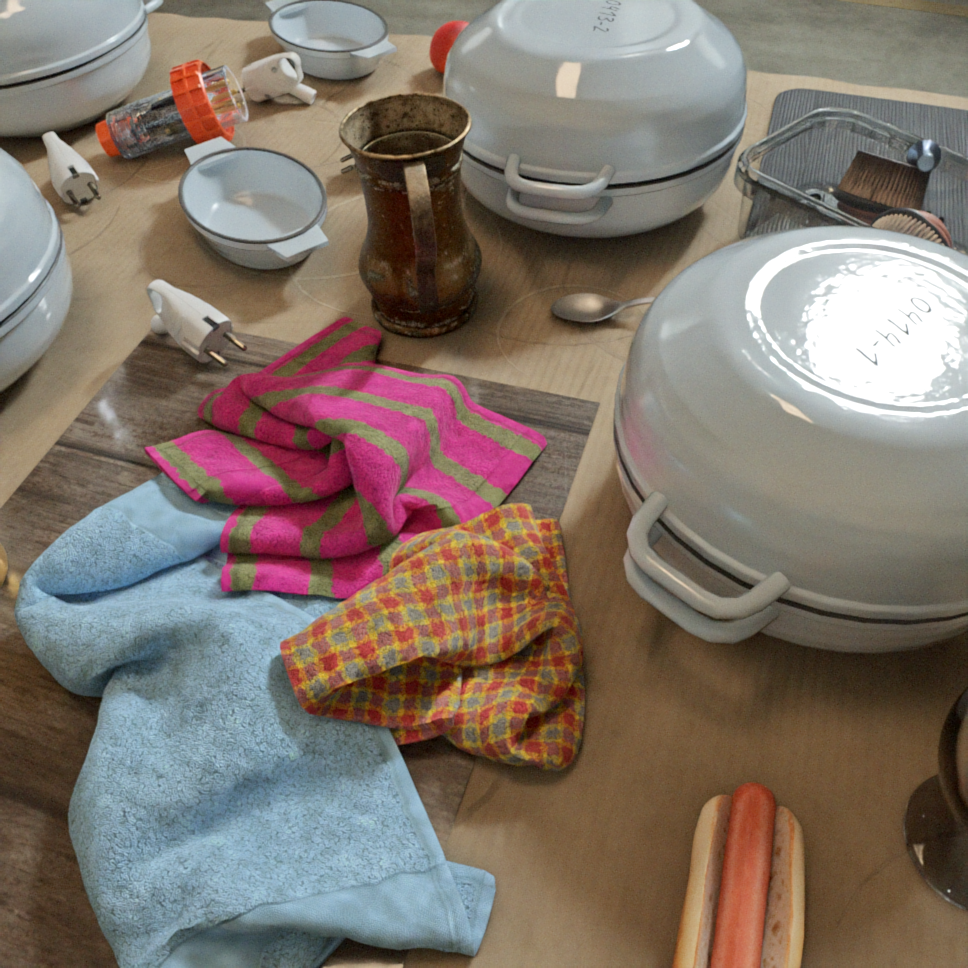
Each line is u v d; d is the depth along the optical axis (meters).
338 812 0.399
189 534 0.496
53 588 0.472
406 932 0.364
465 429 0.565
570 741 0.424
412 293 0.600
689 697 0.449
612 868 0.397
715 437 0.390
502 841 0.407
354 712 0.416
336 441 0.515
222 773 0.388
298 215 0.741
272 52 0.960
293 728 0.402
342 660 0.404
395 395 0.543
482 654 0.444
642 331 0.452
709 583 0.428
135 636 0.420
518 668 0.444
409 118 0.586
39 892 0.397
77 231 0.748
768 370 0.391
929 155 0.596
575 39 0.619
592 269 0.681
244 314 0.664
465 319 0.640
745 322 0.412
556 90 0.598
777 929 0.355
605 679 0.458
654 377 0.423
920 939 0.370
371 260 0.605
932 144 0.643
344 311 0.660
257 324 0.655
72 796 0.401
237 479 0.506
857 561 0.369
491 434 0.562
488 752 0.416
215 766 0.388
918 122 0.801
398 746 0.438
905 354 0.396
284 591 0.472
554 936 0.379
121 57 0.829
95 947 0.381
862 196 0.631
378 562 0.487
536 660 0.446
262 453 0.545
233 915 0.349
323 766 0.406
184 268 0.705
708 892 0.362
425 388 0.554
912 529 0.360
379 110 0.579
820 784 0.417
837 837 0.400
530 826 0.411
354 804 0.403
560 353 0.620
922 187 0.626
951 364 0.391
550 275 0.678
